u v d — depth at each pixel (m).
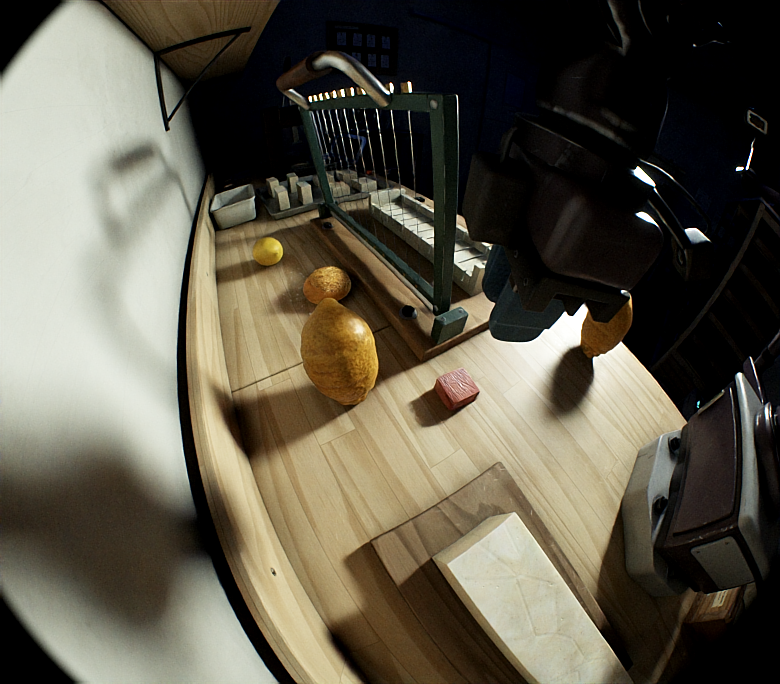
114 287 0.128
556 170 0.068
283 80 0.202
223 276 0.447
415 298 0.372
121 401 0.106
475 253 0.417
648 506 0.140
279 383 0.302
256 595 0.097
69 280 0.075
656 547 0.101
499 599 0.108
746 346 0.468
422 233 0.455
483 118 2.117
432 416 0.279
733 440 0.072
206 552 0.111
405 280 0.363
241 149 1.453
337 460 0.245
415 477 0.235
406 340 0.339
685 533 0.074
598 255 0.068
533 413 0.277
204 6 0.092
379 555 0.173
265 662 0.065
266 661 0.067
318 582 0.163
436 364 0.325
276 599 0.108
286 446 0.252
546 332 0.364
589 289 0.081
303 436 0.261
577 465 0.228
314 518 0.205
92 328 0.094
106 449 0.076
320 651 0.092
